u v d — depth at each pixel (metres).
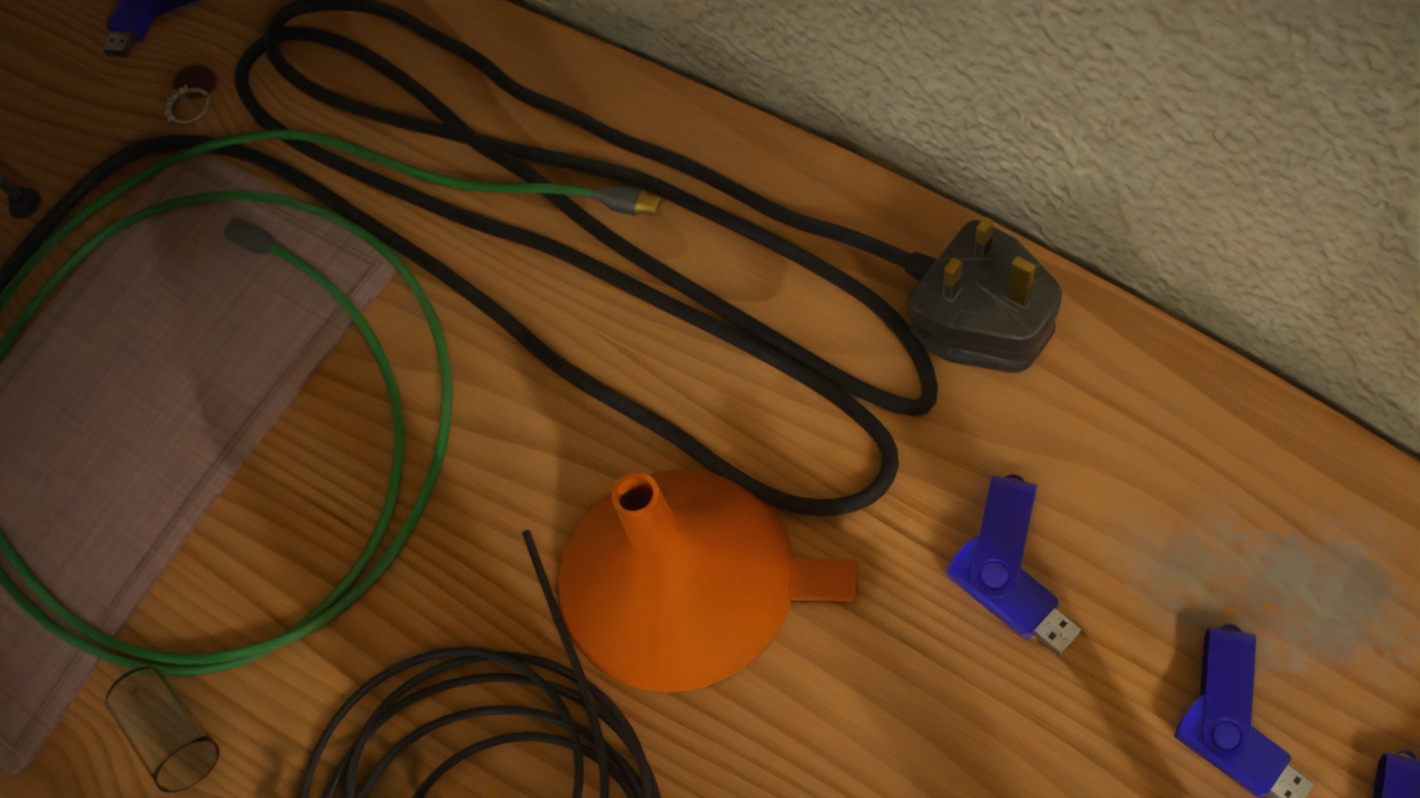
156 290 0.477
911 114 0.470
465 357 0.466
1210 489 0.446
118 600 0.449
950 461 0.451
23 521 0.458
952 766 0.428
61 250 0.487
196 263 0.479
